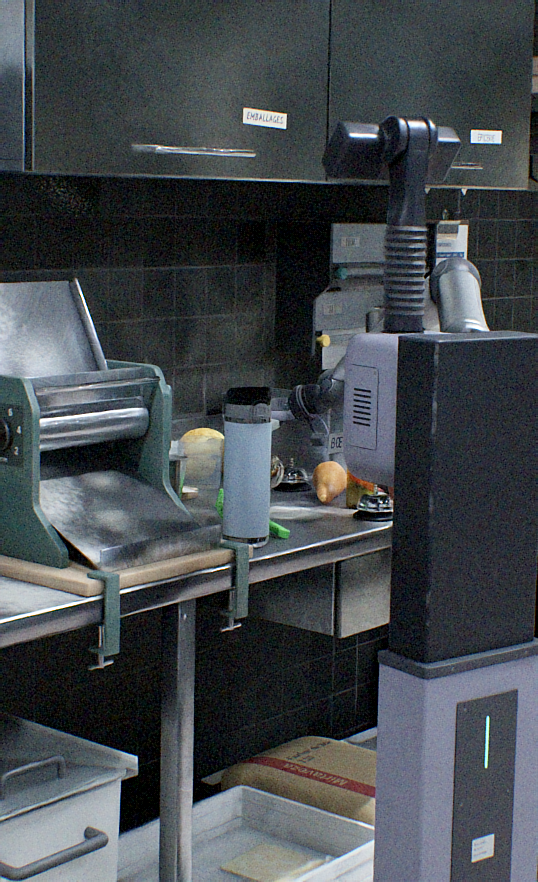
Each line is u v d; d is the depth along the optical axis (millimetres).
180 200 3478
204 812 3360
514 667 2443
